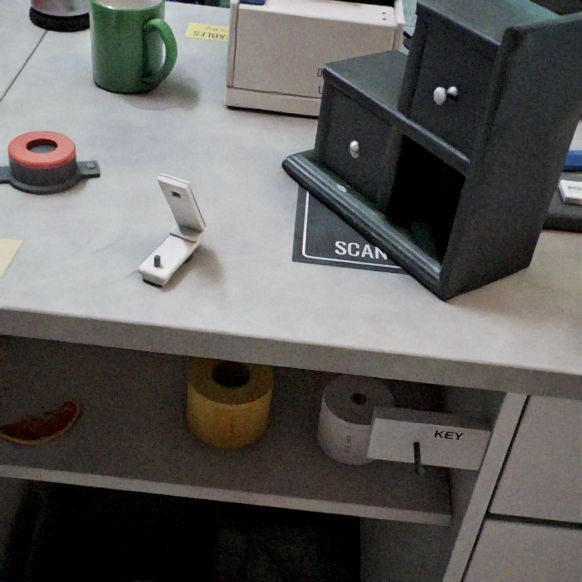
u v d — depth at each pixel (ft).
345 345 2.322
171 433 3.092
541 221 2.564
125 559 4.918
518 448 2.594
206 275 2.489
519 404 2.492
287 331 2.340
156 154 2.960
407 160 2.600
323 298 2.460
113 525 4.743
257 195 2.827
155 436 3.075
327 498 2.940
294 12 3.023
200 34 3.728
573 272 2.669
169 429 3.105
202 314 2.360
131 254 2.530
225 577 5.248
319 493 2.953
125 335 2.340
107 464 2.961
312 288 2.489
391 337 2.361
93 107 3.164
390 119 2.542
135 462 2.979
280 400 3.264
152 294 2.403
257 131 3.144
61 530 4.739
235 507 5.535
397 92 2.613
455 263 2.418
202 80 3.407
